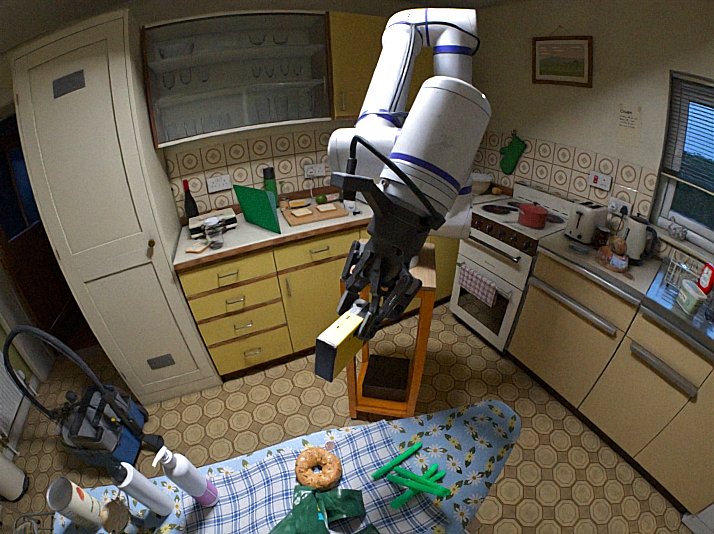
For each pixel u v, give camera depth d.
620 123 1.016
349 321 0.361
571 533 0.711
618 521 0.651
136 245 1.114
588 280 1.052
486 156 2.032
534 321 1.404
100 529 0.280
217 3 1.134
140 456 1.163
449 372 1.698
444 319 2.151
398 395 1.356
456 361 1.771
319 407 1.538
